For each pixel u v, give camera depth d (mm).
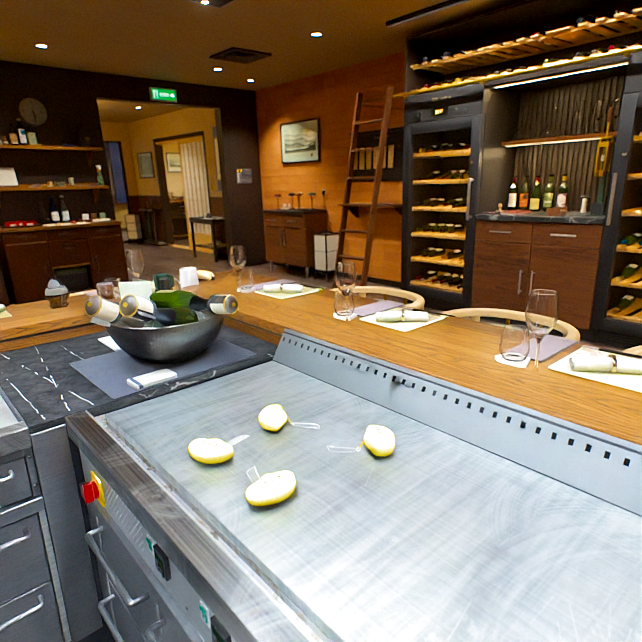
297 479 947
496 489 901
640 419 934
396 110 5277
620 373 1225
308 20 3982
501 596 678
